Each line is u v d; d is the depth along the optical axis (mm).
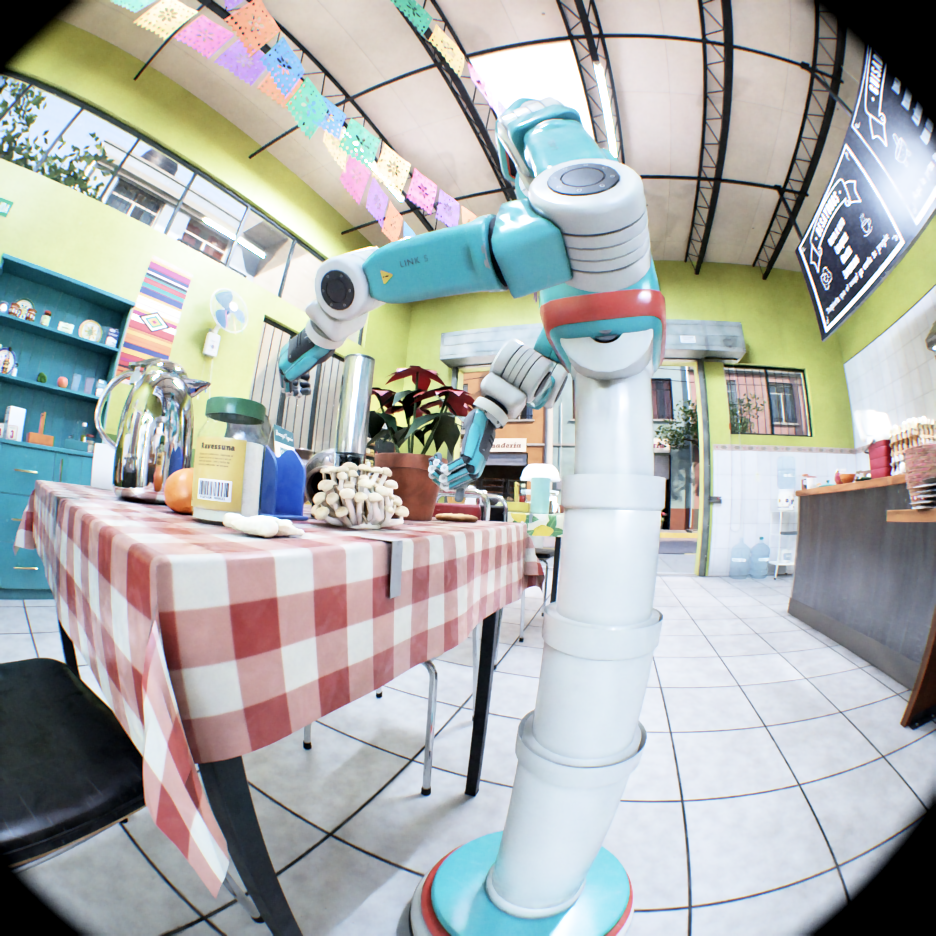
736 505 3774
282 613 210
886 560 888
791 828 290
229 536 251
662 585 3501
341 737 991
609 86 1924
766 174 2166
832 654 1091
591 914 241
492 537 613
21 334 1191
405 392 756
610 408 365
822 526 1639
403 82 2169
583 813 287
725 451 3902
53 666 310
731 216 3059
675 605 2672
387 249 257
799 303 3450
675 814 544
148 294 2124
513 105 411
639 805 622
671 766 758
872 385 2460
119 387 2022
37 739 155
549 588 3547
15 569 1025
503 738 1053
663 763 785
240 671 172
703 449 4031
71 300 1513
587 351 357
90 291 1544
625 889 279
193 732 137
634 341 335
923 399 1460
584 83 1948
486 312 5427
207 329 2716
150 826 360
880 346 2151
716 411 3994
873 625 880
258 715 175
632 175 177
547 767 311
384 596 320
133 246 1890
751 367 3863
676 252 4130
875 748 325
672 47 1245
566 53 1721
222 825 174
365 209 4080
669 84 1664
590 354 356
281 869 399
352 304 293
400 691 1380
